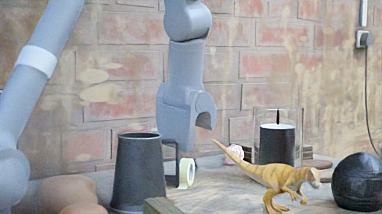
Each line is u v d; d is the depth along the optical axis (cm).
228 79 152.5
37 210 88.8
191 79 103.4
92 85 127.8
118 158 95.4
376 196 95.8
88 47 126.4
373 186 95.4
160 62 138.6
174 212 83.3
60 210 86.9
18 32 116.1
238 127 156.2
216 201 103.0
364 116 191.0
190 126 104.2
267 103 162.3
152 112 138.3
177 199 103.9
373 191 95.5
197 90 105.5
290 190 89.6
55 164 123.9
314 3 170.7
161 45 138.4
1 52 114.3
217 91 150.3
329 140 180.8
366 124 192.2
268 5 159.3
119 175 94.9
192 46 101.4
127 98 133.6
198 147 148.5
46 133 121.6
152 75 137.3
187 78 103.2
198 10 100.9
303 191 111.2
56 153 124.0
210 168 131.9
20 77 73.4
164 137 108.9
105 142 131.2
